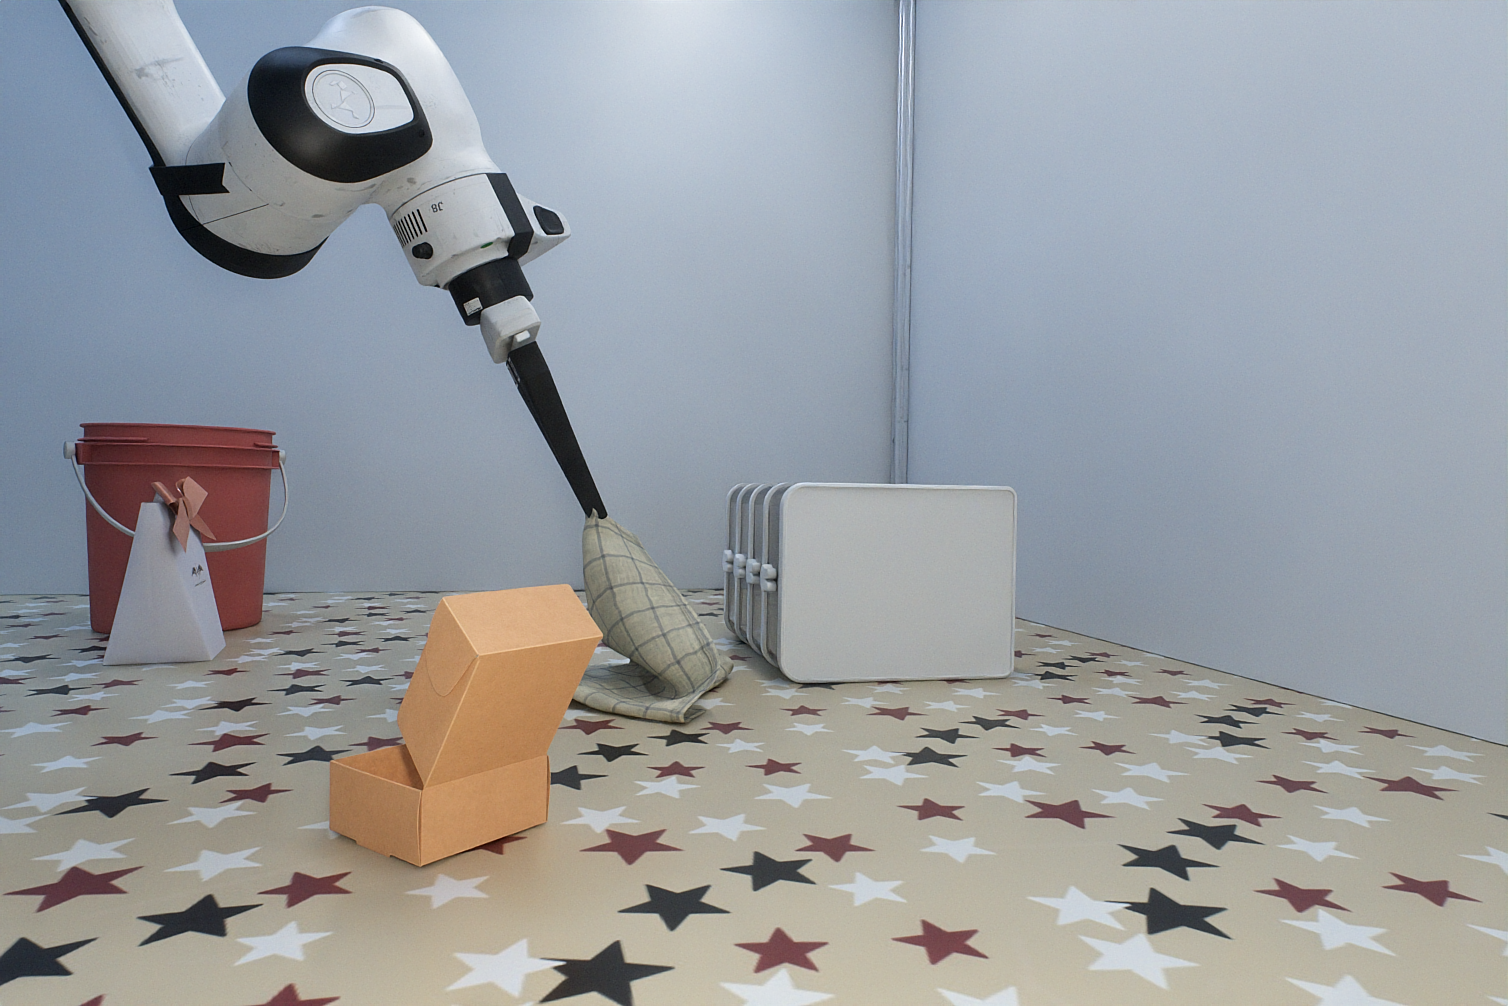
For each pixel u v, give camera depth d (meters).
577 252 1.365
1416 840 0.422
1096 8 1.011
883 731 0.597
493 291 0.677
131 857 0.378
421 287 1.314
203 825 0.414
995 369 1.210
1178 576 0.875
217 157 0.599
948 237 1.345
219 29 1.249
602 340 1.375
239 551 0.949
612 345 1.379
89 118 1.213
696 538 1.412
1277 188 0.769
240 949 0.306
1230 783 0.501
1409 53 0.657
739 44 1.419
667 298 1.398
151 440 0.894
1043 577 1.094
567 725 0.598
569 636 0.389
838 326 1.463
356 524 1.297
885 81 1.477
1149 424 0.918
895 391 1.470
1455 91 0.625
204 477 0.915
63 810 0.430
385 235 1.302
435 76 0.659
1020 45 1.162
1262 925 0.336
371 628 0.979
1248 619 0.792
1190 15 0.871
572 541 1.368
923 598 0.759
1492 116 0.601
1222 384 0.824
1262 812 0.456
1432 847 0.414
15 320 1.196
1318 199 0.729
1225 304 0.822
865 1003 0.280
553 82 1.354
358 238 1.293
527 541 1.353
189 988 0.282
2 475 1.195
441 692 0.361
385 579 1.307
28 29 1.196
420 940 0.314
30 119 1.198
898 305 1.466
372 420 1.300
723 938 0.319
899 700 0.686
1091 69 1.018
